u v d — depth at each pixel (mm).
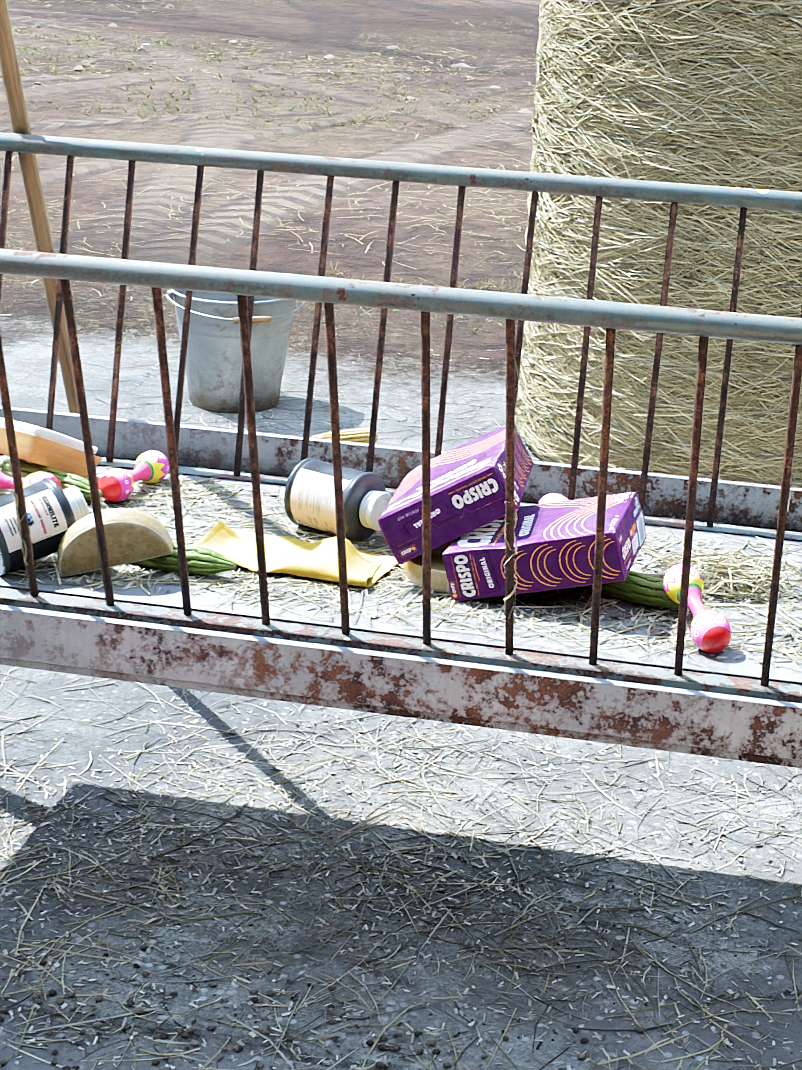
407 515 2321
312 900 2618
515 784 2963
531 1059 2302
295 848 2753
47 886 2629
